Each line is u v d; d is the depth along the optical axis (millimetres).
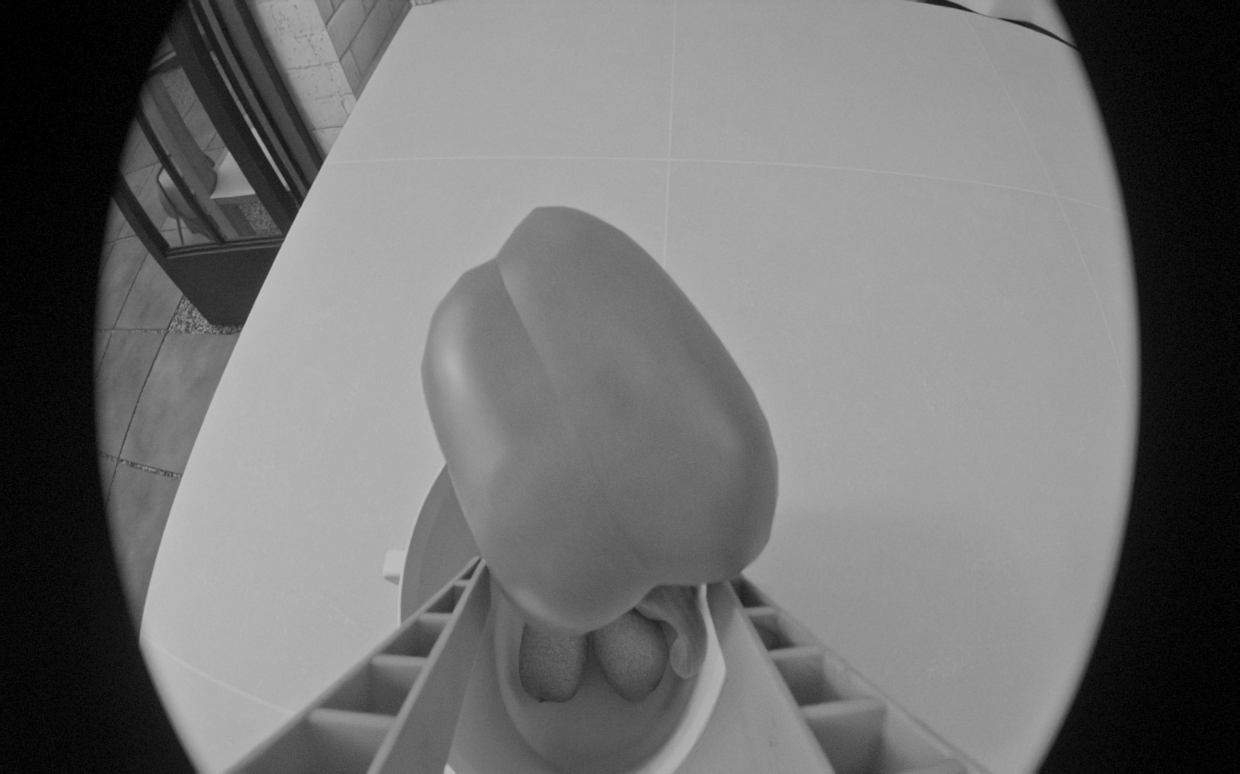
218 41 861
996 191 484
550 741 285
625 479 87
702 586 265
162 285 1693
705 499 85
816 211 482
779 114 555
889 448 367
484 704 248
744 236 473
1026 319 409
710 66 607
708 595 123
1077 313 408
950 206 476
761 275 450
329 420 412
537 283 97
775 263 455
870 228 468
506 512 86
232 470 396
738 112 560
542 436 88
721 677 173
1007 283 429
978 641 299
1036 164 502
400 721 65
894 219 472
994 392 380
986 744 269
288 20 872
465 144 569
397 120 605
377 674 79
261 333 463
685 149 536
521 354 93
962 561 324
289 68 952
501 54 655
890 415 379
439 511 220
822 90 573
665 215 493
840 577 328
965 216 469
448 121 593
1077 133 530
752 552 91
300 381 433
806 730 64
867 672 299
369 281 482
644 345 90
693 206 496
